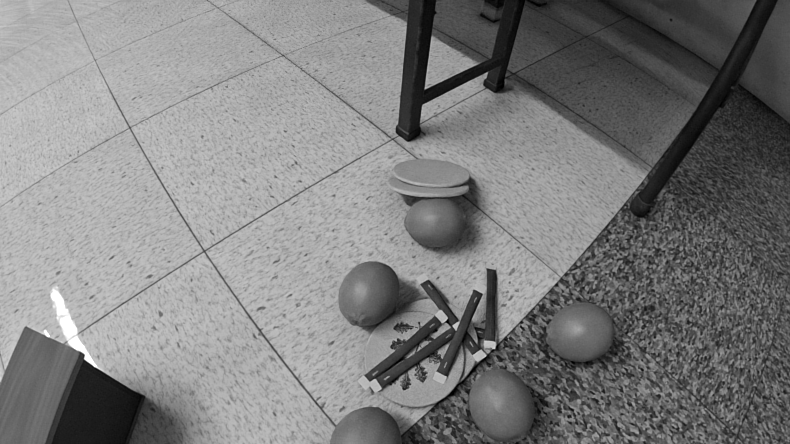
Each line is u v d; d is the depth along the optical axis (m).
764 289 0.490
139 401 0.356
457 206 0.480
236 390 0.385
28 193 0.512
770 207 0.598
